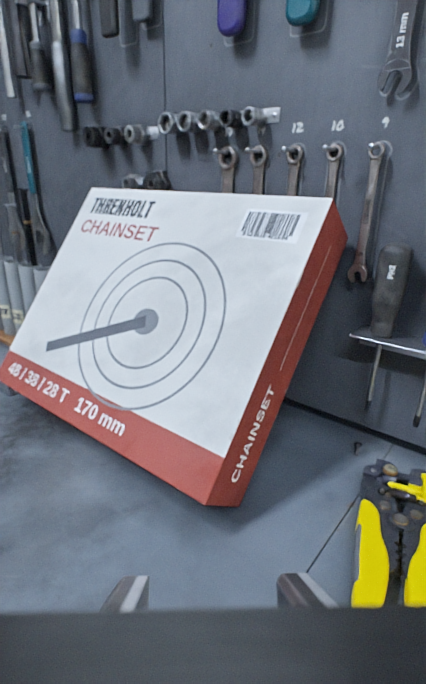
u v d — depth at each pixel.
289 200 0.449
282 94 0.489
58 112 0.710
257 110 0.492
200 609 0.062
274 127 0.507
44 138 0.799
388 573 0.343
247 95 0.517
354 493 0.460
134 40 0.600
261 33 0.484
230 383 0.408
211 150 0.573
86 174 0.753
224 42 0.515
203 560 0.378
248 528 0.413
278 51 0.478
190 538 0.400
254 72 0.502
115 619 0.060
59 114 0.709
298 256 0.419
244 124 0.529
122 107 0.651
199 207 0.516
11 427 0.572
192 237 0.504
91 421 0.483
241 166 0.551
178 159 0.613
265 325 0.411
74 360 0.534
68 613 0.062
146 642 0.054
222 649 0.052
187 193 0.536
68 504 0.440
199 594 0.347
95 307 0.550
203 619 0.059
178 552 0.385
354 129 0.451
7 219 0.978
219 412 0.403
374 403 0.531
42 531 0.406
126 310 0.518
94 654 0.051
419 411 0.469
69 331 0.559
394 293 0.438
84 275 0.585
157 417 0.438
